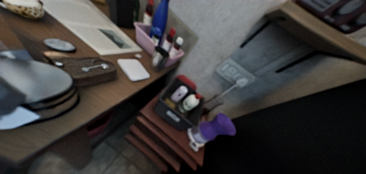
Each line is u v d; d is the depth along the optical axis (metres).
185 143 0.479
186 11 0.511
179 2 0.507
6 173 0.486
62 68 0.230
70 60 0.248
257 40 0.464
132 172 0.763
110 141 0.797
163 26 0.491
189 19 0.521
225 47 0.516
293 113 0.363
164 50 0.422
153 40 0.476
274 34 0.441
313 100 0.355
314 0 0.294
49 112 0.192
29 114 0.159
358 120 0.276
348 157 0.251
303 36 0.373
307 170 0.270
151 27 0.503
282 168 0.297
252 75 0.511
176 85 0.596
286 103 0.401
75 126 0.214
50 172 0.634
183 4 0.504
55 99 0.177
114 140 0.810
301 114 0.348
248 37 0.469
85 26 0.389
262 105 0.601
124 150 0.804
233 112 0.702
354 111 0.289
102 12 0.503
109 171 0.717
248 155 0.371
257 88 0.562
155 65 0.410
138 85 0.346
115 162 0.749
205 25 0.505
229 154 0.426
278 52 0.462
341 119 0.292
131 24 0.533
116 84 0.307
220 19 0.474
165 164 0.713
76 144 0.333
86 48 0.336
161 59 0.385
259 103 0.601
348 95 0.316
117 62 0.363
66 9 0.392
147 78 0.387
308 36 0.351
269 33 0.443
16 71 0.172
